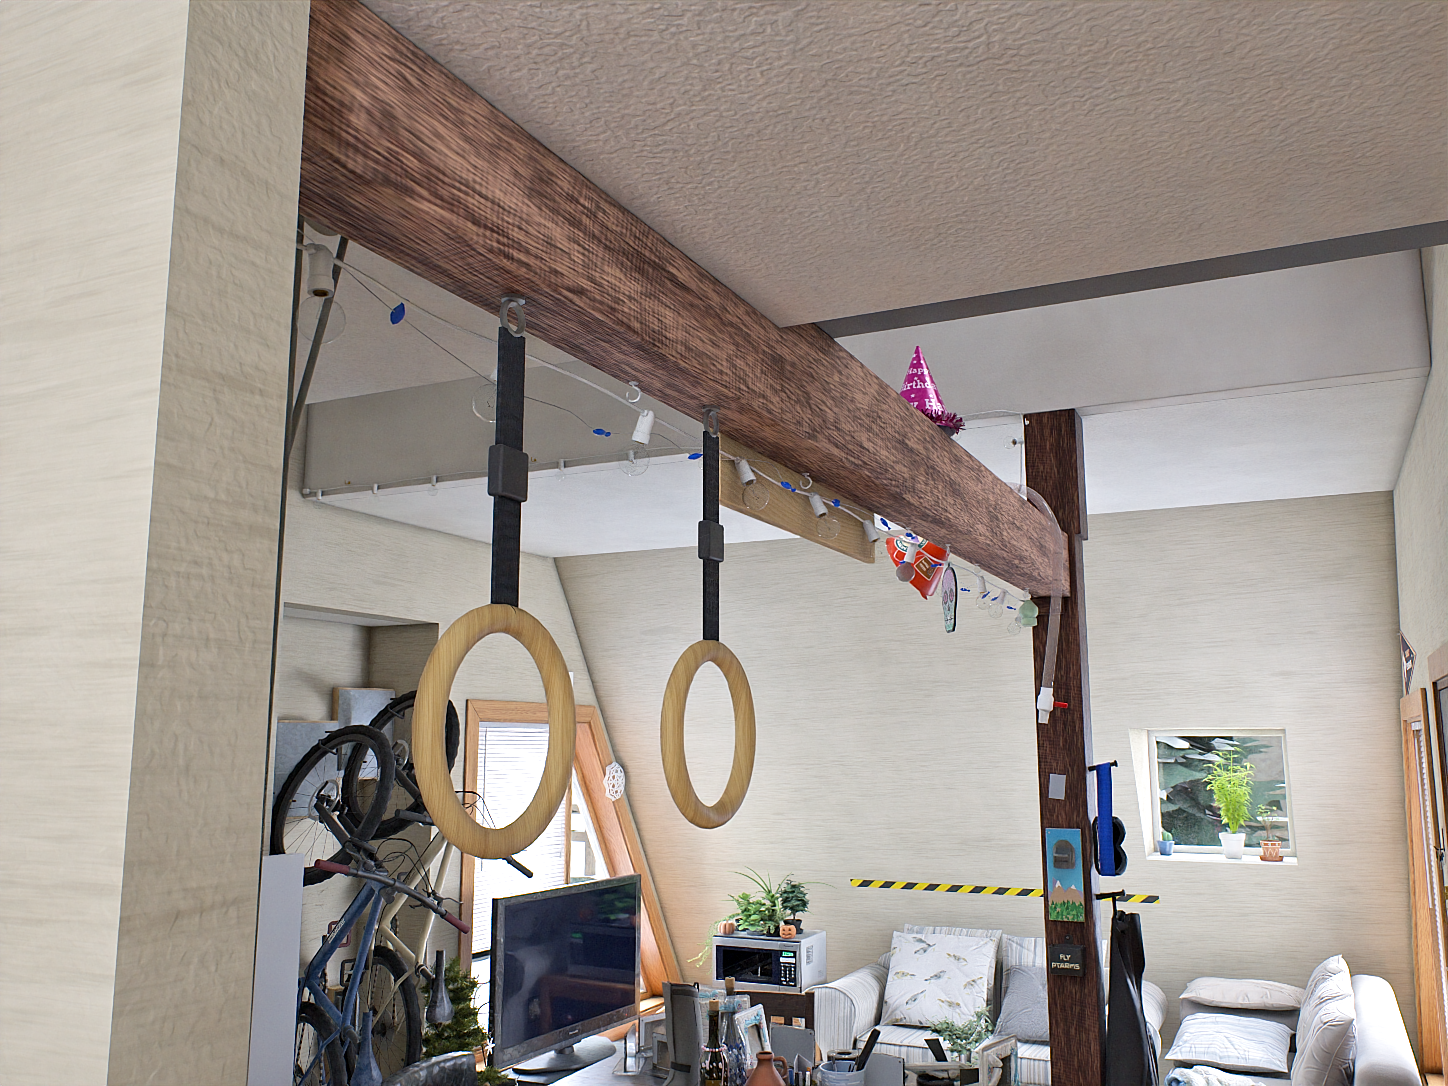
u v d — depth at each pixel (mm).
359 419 4990
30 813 727
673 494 4991
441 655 1050
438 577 5823
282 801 5174
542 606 6599
